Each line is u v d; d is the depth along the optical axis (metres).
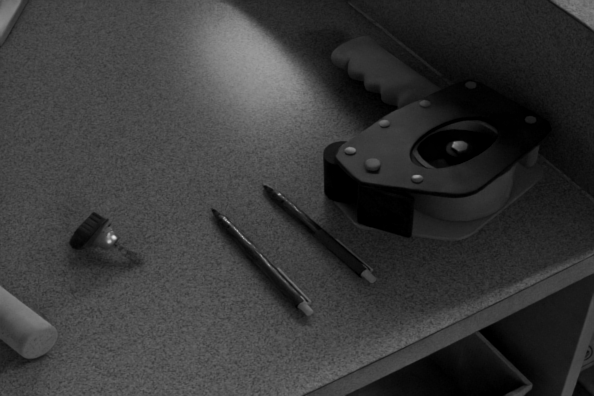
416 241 0.972
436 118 0.985
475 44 1.040
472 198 0.956
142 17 1.194
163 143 1.062
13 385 0.880
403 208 0.940
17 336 0.875
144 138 1.067
